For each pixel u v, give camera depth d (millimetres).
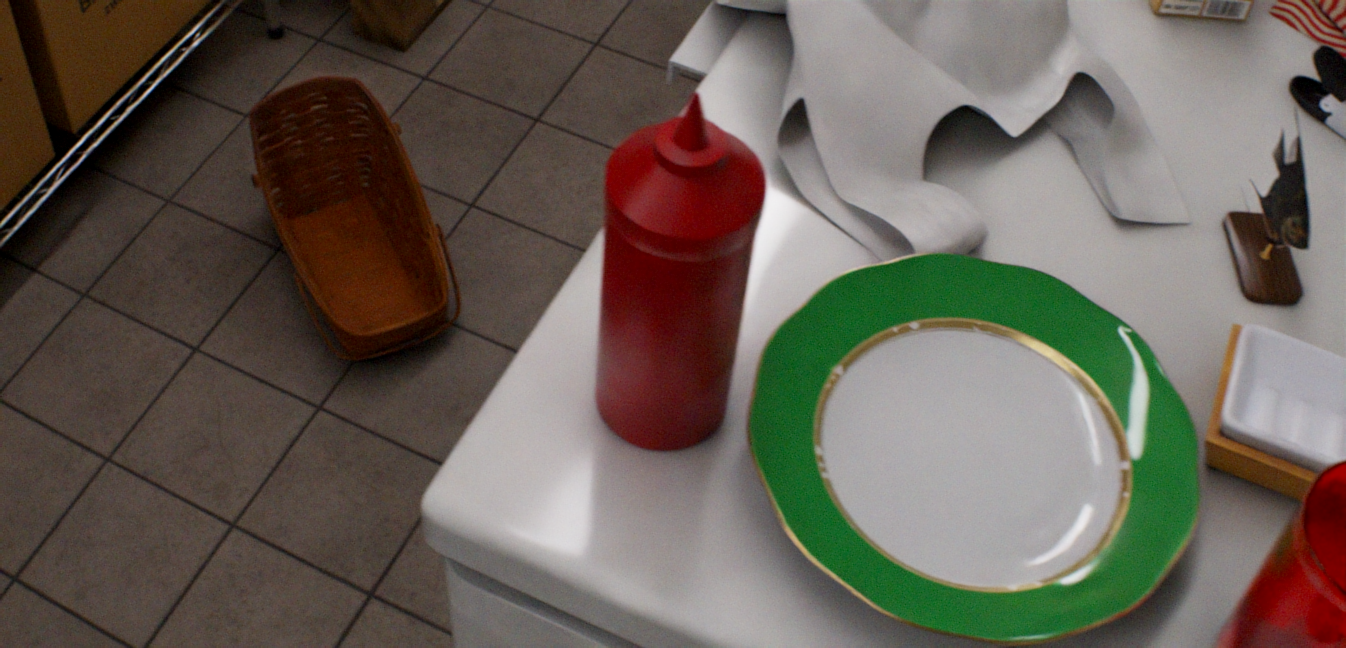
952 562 798
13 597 1655
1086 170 1010
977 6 1027
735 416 858
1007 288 902
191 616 1666
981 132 1027
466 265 2035
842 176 977
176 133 2157
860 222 961
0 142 1770
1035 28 1053
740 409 862
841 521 796
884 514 816
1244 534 830
